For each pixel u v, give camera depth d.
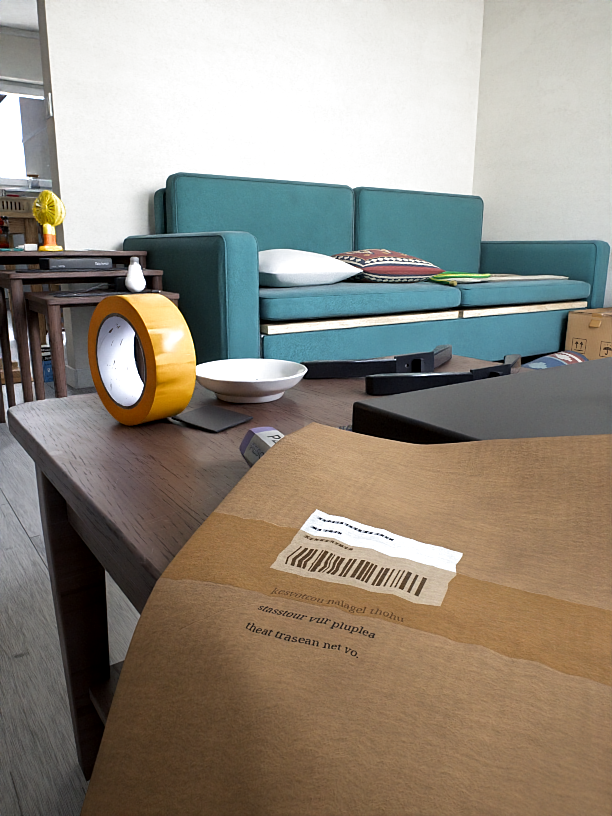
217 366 0.668
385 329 2.252
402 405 0.472
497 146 3.498
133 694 0.242
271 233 2.626
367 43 3.045
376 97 3.144
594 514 0.301
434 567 0.273
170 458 0.446
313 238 2.756
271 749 0.190
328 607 0.245
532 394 0.510
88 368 2.575
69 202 2.407
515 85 3.350
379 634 0.228
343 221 2.843
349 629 0.231
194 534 0.303
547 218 3.309
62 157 2.358
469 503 0.330
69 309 2.504
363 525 0.304
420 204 3.091
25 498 1.435
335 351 2.137
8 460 1.692
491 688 0.202
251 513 0.312
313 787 0.174
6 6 5.226
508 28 3.334
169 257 2.108
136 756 0.223
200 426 0.516
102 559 0.503
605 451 0.335
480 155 3.601
